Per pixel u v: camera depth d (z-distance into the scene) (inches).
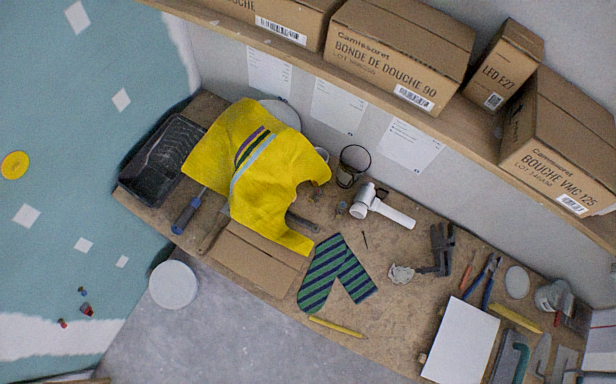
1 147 18.46
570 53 15.18
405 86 16.86
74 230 31.44
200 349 55.05
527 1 14.50
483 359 29.95
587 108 15.42
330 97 31.71
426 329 31.98
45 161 23.64
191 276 54.07
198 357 54.33
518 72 15.03
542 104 14.68
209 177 35.42
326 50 17.65
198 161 35.23
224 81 39.19
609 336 62.58
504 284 34.95
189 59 36.89
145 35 27.91
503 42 14.32
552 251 31.41
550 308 31.79
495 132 17.85
